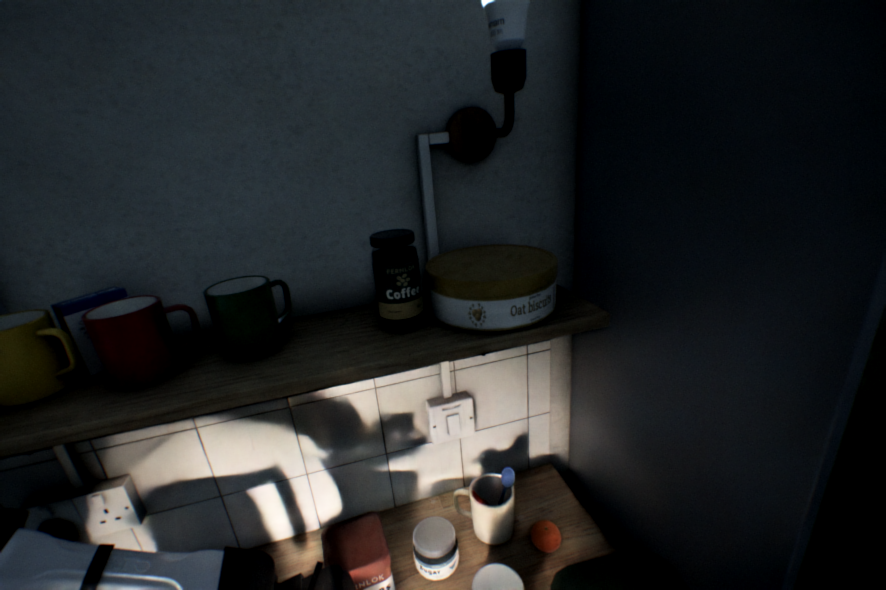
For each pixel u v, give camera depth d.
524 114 0.686
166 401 0.490
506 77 0.498
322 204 0.652
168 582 0.405
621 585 0.545
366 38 0.593
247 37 0.558
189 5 0.532
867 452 0.444
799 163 0.399
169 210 0.601
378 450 0.821
